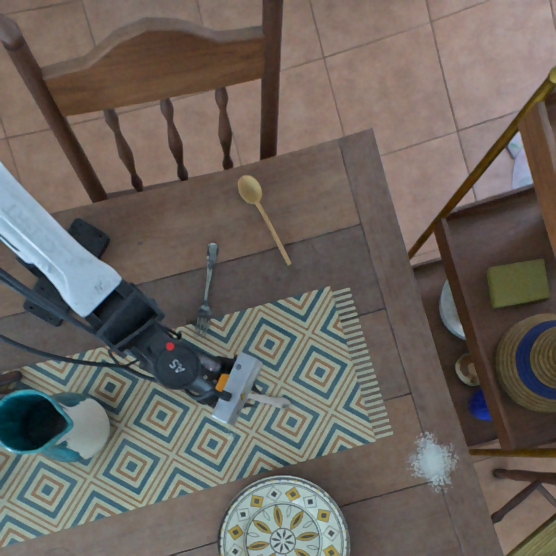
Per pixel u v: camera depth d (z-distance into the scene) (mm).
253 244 766
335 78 1568
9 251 761
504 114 1564
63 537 731
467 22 1582
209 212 769
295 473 741
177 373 463
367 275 765
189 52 658
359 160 777
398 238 769
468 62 1574
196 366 469
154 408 744
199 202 770
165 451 739
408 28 1581
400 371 754
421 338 758
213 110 1557
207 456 739
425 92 1567
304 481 718
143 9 1575
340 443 743
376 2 1585
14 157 1539
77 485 734
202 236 766
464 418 1294
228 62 683
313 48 1574
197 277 762
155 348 446
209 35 648
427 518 738
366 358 753
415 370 754
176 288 760
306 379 750
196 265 763
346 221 770
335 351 753
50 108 689
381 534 735
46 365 747
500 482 1483
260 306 757
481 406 1192
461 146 1558
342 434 744
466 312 984
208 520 734
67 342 752
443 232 993
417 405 750
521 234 1020
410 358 756
